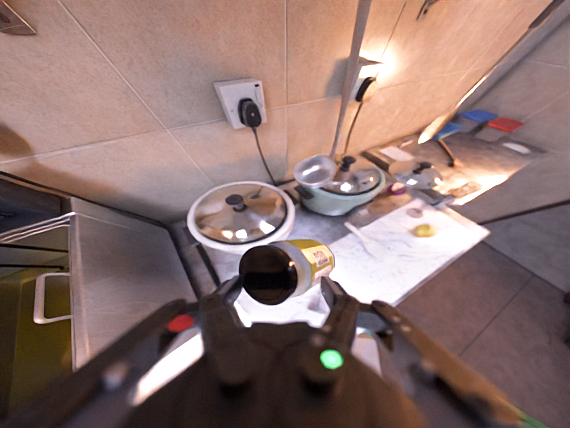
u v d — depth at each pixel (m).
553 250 1.369
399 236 0.543
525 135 0.848
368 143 0.749
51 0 0.160
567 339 1.008
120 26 0.190
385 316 0.080
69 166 0.287
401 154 0.769
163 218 0.532
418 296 1.137
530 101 0.778
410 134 0.893
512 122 0.813
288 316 0.404
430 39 0.409
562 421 0.817
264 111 0.337
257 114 0.315
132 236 0.354
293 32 0.270
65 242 0.296
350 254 0.502
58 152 0.264
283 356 0.056
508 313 1.089
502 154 0.794
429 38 0.405
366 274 0.468
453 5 0.359
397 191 0.609
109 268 0.257
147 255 0.355
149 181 0.388
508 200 1.054
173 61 0.235
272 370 0.051
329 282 0.123
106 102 0.239
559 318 1.079
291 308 0.414
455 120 0.996
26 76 0.190
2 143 0.227
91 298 0.208
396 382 0.884
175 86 0.260
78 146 0.269
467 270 1.252
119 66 0.216
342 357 0.052
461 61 0.544
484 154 0.790
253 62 0.280
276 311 0.409
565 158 0.797
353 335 0.077
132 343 0.059
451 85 0.646
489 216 1.189
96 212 0.311
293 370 0.051
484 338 1.007
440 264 0.491
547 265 1.291
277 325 0.073
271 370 0.051
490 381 0.895
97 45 0.195
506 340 1.004
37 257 0.296
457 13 0.381
